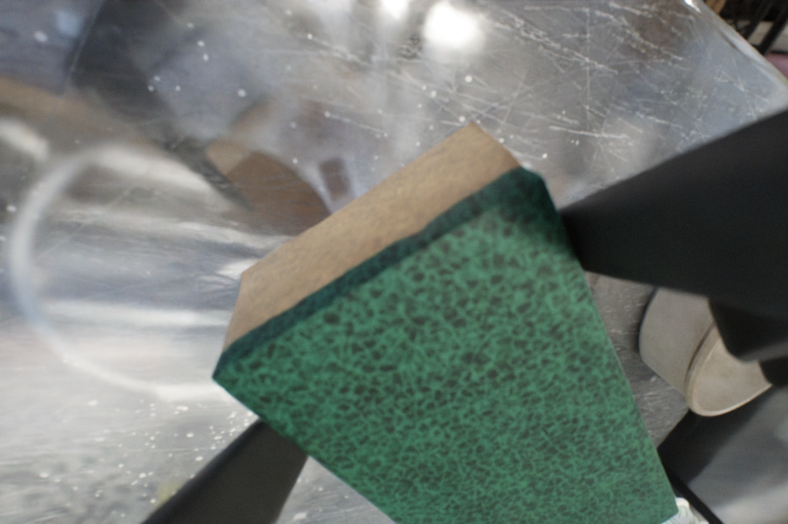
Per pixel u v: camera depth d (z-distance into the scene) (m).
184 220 0.152
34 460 0.178
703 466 0.509
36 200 0.132
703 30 0.201
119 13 0.118
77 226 0.140
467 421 0.106
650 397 0.392
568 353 0.100
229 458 0.082
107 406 0.178
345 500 0.283
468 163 0.097
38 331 0.152
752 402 0.476
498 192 0.080
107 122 0.129
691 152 0.059
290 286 0.099
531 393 0.105
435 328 0.089
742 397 0.340
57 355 0.159
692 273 0.056
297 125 0.151
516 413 0.108
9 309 0.145
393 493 0.117
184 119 0.137
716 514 0.492
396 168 0.175
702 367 0.270
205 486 0.073
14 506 0.185
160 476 0.209
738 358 0.077
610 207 0.067
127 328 0.164
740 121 0.244
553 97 0.187
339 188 0.169
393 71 0.155
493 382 0.100
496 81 0.172
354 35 0.144
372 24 0.144
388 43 0.149
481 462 0.116
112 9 0.117
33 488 0.184
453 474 0.117
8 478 0.177
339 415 0.098
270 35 0.134
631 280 0.077
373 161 0.169
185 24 0.125
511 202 0.078
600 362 0.103
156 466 0.205
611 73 0.193
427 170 0.107
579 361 0.102
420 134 0.171
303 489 0.259
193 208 0.152
